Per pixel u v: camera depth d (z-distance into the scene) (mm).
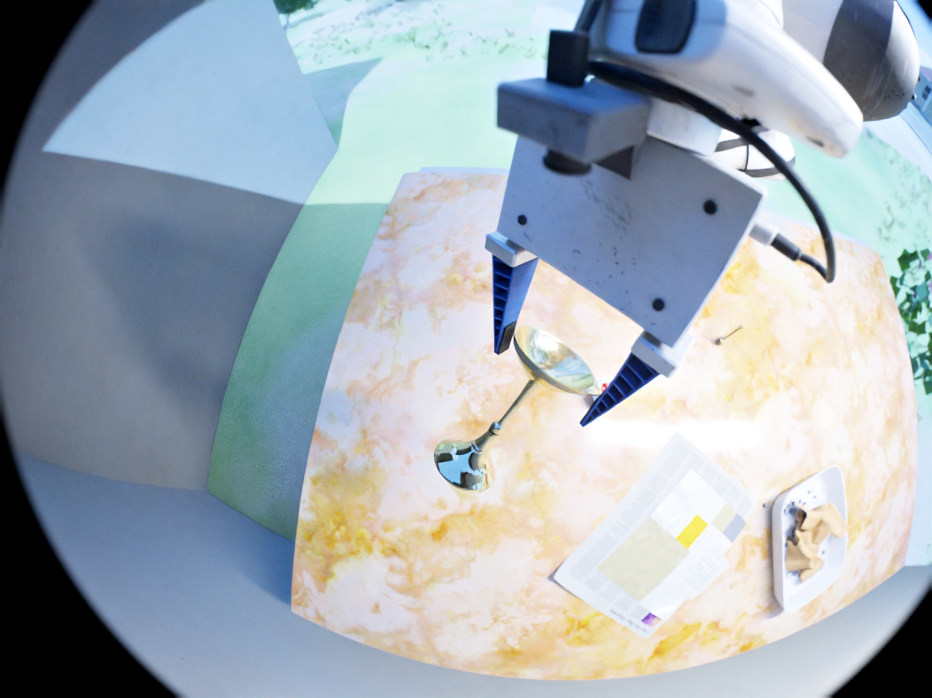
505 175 944
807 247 794
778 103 51
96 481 519
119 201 763
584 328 722
